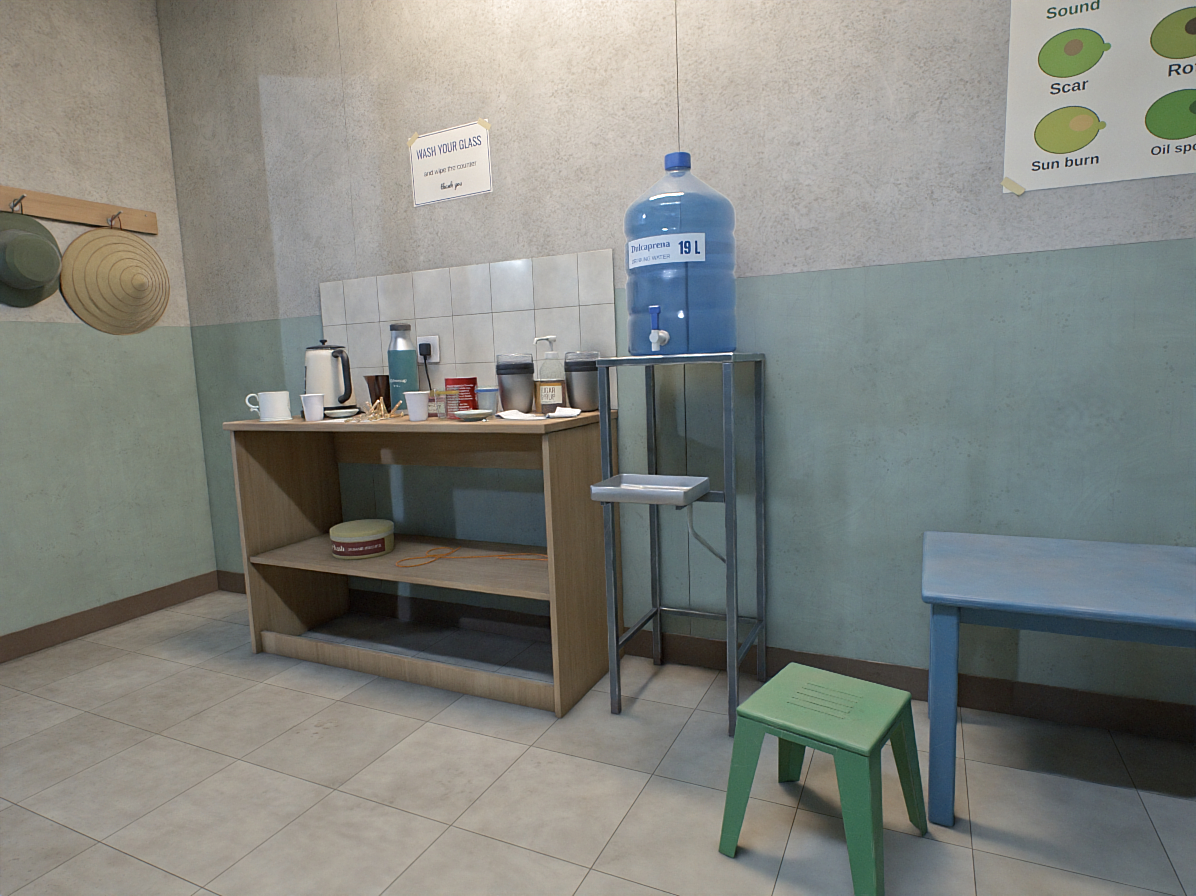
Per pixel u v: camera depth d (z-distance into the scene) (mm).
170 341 2670
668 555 1984
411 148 2185
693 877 1173
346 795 1438
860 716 1154
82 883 1211
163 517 2657
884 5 1581
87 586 2419
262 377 2604
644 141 1861
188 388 2738
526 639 2226
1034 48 1472
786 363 1776
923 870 1168
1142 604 1126
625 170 1894
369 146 2255
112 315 2431
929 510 1675
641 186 1881
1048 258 1509
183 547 2731
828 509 1777
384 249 2282
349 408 2177
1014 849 1208
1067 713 1599
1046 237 1506
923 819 1249
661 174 1853
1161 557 1368
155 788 1487
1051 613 1143
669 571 1989
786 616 1859
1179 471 1458
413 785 1464
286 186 2431
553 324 2041
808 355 1750
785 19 1674
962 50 1528
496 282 2106
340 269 2373
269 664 2107
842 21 1622
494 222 2091
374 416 1919
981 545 1502
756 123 1733
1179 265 1415
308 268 2436
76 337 2374
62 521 2345
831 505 1773
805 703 1204
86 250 2348
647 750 1563
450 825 1331
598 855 1234
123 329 2496
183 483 2727
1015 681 1638
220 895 1172
